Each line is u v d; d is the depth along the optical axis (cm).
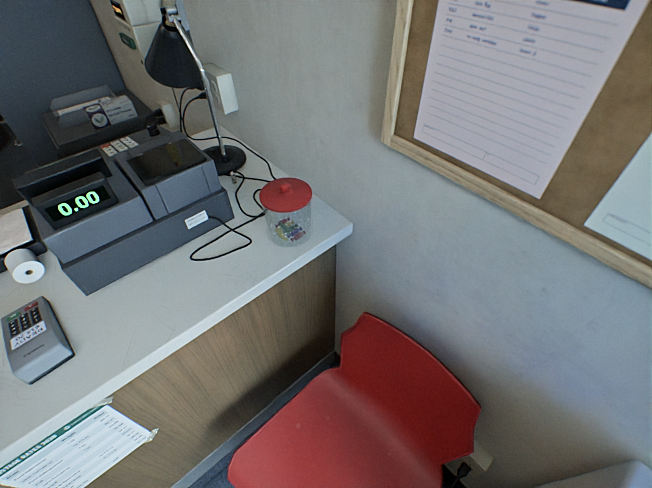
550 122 38.9
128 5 101.0
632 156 34.5
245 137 109.6
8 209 88.7
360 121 65.1
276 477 88.3
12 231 75.9
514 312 59.3
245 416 123.0
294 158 91.9
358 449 94.0
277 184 75.3
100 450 75.3
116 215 64.9
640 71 30.7
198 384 88.9
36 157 197.0
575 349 53.2
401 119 55.7
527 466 80.1
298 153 89.0
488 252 57.2
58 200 57.0
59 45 176.3
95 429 70.2
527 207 45.6
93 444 72.4
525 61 37.7
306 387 103.2
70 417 55.9
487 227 54.8
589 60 33.2
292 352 119.4
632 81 31.5
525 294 55.6
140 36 107.6
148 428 84.3
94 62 191.1
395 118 56.3
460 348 77.2
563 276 48.7
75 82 190.2
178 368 79.0
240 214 87.2
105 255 66.6
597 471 55.5
